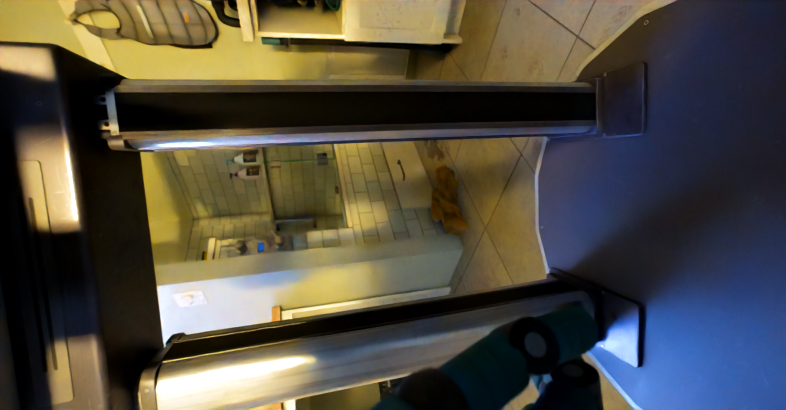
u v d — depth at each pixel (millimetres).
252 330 519
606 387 922
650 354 513
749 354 398
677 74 448
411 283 1851
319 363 471
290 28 1410
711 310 431
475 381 96
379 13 1392
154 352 483
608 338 576
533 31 1098
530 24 1109
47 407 360
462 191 1691
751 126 380
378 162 2163
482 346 105
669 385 490
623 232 542
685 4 433
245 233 2666
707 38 413
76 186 351
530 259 1205
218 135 415
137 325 443
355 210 1869
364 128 459
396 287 1845
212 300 1546
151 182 2381
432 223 1878
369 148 2254
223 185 2531
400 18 1425
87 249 359
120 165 431
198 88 405
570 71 962
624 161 531
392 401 91
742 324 402
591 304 585
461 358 101
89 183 367
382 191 1994
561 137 648
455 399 91
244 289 1541
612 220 560
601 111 552
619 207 546
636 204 517
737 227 398
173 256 2466
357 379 487
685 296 459
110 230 399
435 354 515
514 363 100
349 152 2191
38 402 357
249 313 1697
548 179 703
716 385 433
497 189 1381
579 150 617
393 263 1668
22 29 1630
